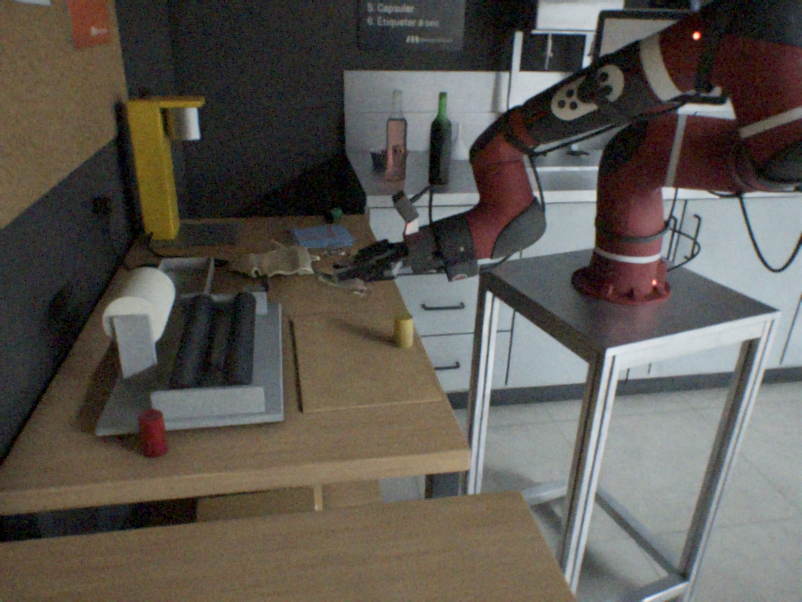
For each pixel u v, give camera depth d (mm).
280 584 652
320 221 1770
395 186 2141
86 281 1227
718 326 1241
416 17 2482
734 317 1271
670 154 1133
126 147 1601
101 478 791
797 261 2445
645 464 2238
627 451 2302
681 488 2127
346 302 1283
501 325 2338
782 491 2125
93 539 701
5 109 883
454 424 911
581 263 1529
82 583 647
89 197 1273
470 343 2347
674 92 834
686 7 1150
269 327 1132
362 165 2420
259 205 2688
